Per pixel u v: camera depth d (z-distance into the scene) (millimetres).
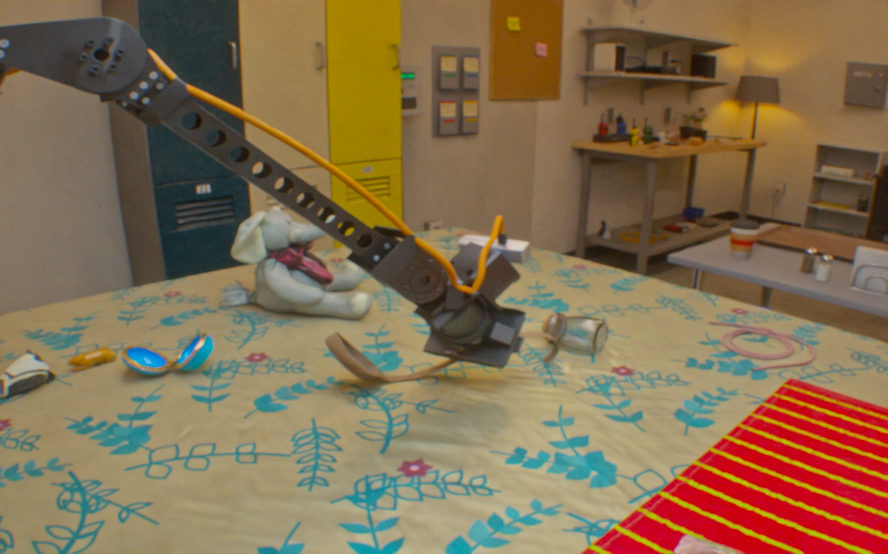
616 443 695
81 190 2098
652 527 548
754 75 4813
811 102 4524
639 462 657
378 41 2169
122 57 456
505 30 3108
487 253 730
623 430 721
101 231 2186
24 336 951
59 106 1962
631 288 1216
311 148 2135
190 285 1214
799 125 4648
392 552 524
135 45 458
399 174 2405
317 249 2272
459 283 705
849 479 597
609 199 4106
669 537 533
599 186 3996
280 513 571
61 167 2029
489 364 782
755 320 1051
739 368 873
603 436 710
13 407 731
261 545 526
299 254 1056
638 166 4216
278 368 874
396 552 524
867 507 548
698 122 4429
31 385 768
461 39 2966
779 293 3490
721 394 800
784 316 1067
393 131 2328
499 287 743
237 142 551
